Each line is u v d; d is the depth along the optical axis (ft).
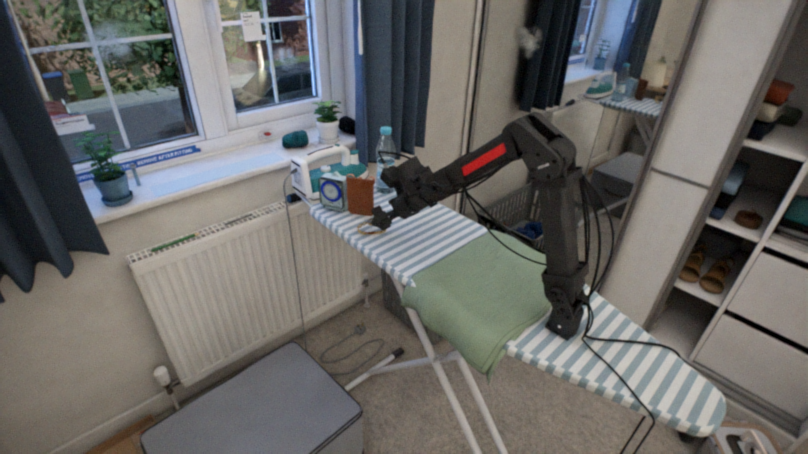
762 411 5.104
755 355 5.103
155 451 3.890
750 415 5.105
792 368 4.822
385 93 4.931
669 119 4.834
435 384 5.743
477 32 6.169
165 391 5.160
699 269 5.607
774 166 5.643
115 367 4.589
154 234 4.278
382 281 6.705
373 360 6.071
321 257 5.679
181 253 4.241
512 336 2.723
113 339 4.438
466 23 6.089
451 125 6.871
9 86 2.874
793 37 5.002
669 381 2.439
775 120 4.606
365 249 3.534
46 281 3.744
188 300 4.547
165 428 4.100
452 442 5.032
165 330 4.503
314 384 4.610
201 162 4.789
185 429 4.100
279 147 5.217
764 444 4.523
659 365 2.541
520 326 2.791
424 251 3.522
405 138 5.687
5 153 2.757
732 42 4.115
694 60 4.428
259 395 4.456
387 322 6.725
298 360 4.879
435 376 5.856
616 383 2.426
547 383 5.785
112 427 4.819
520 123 2.240
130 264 3.938
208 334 4.934
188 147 4.765
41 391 4.114
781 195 5.628
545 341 2.699
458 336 2.822
